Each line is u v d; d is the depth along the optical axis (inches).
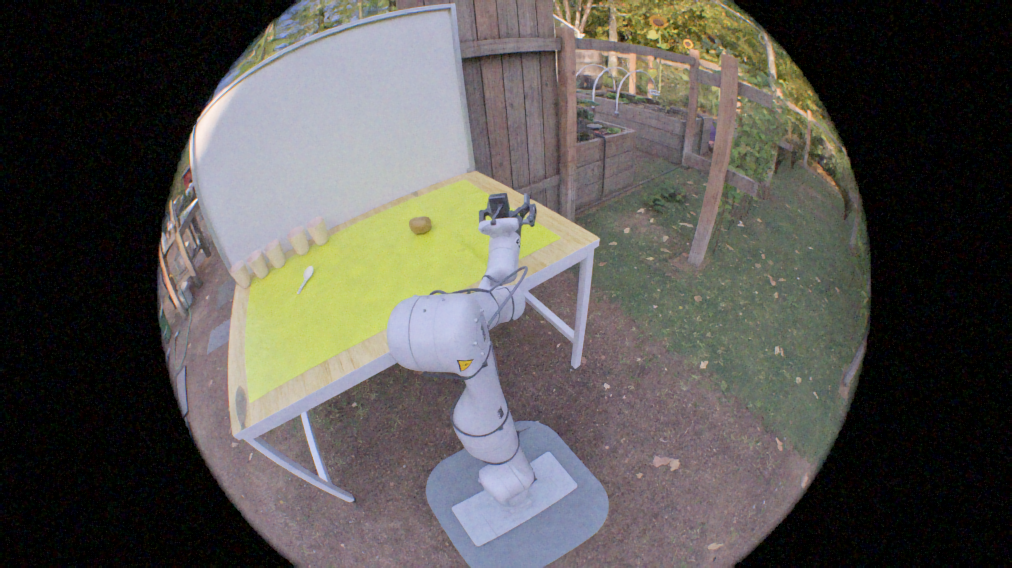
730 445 41.36
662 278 73.99
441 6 35.72
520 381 56.97
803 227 89.35
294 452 45.01
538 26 55.22
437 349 12.92
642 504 37.45
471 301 13.82
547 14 54.16
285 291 36.17
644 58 217.43
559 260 36.41
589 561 31.74
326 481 34.26
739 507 31.82
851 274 65.34
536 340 63.73
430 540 35.50
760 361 52.45
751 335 57.78
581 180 94.40
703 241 70.53
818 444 32.13
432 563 32.35
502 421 17.23
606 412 50.67
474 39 50.02
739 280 70.97
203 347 64.47
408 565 31.60
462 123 51.95
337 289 35.50
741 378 50.66
